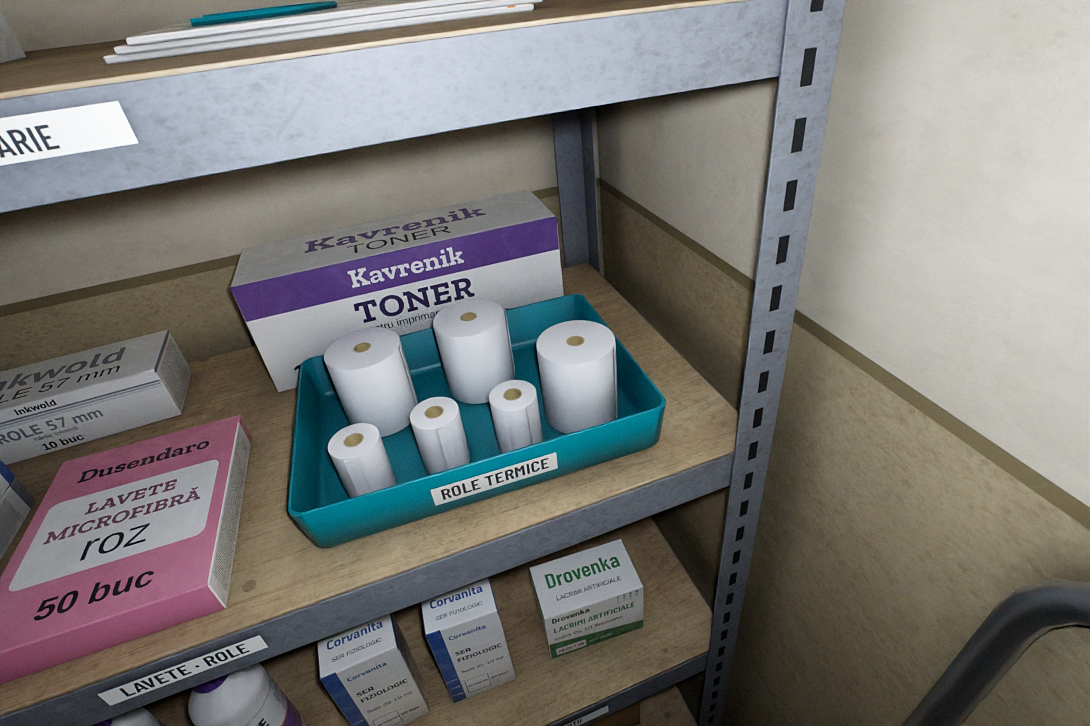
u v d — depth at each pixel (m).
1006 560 0.335
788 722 0.666
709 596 0.796
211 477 0.460
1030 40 0.253
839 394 0.436
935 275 0.330
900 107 0.322
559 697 0.638
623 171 0.692
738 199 0.490
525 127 0.697
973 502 0.347
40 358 0.628
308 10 0.326
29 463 0.537
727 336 0.568
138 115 0.219
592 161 0.692
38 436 0.535
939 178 0.312
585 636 0.670
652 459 0.479
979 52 0.274
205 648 0.375
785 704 0.661
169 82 0.218
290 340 0.575
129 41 0.259
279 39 0.287
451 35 0.248
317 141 0.247
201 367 0.653
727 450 0.481
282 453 0.521
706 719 0.772
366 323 0.595
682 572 0.757
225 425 0.514
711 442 0.490
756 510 0.535
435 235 0.589
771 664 0.668
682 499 0.486
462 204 0.661
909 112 0.318
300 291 0.553
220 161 0.238
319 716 0.640
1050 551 0.308
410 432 0.527
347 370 0.479
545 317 0.625
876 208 0.357
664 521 0.889
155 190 0.588
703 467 0.473
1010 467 0.317
